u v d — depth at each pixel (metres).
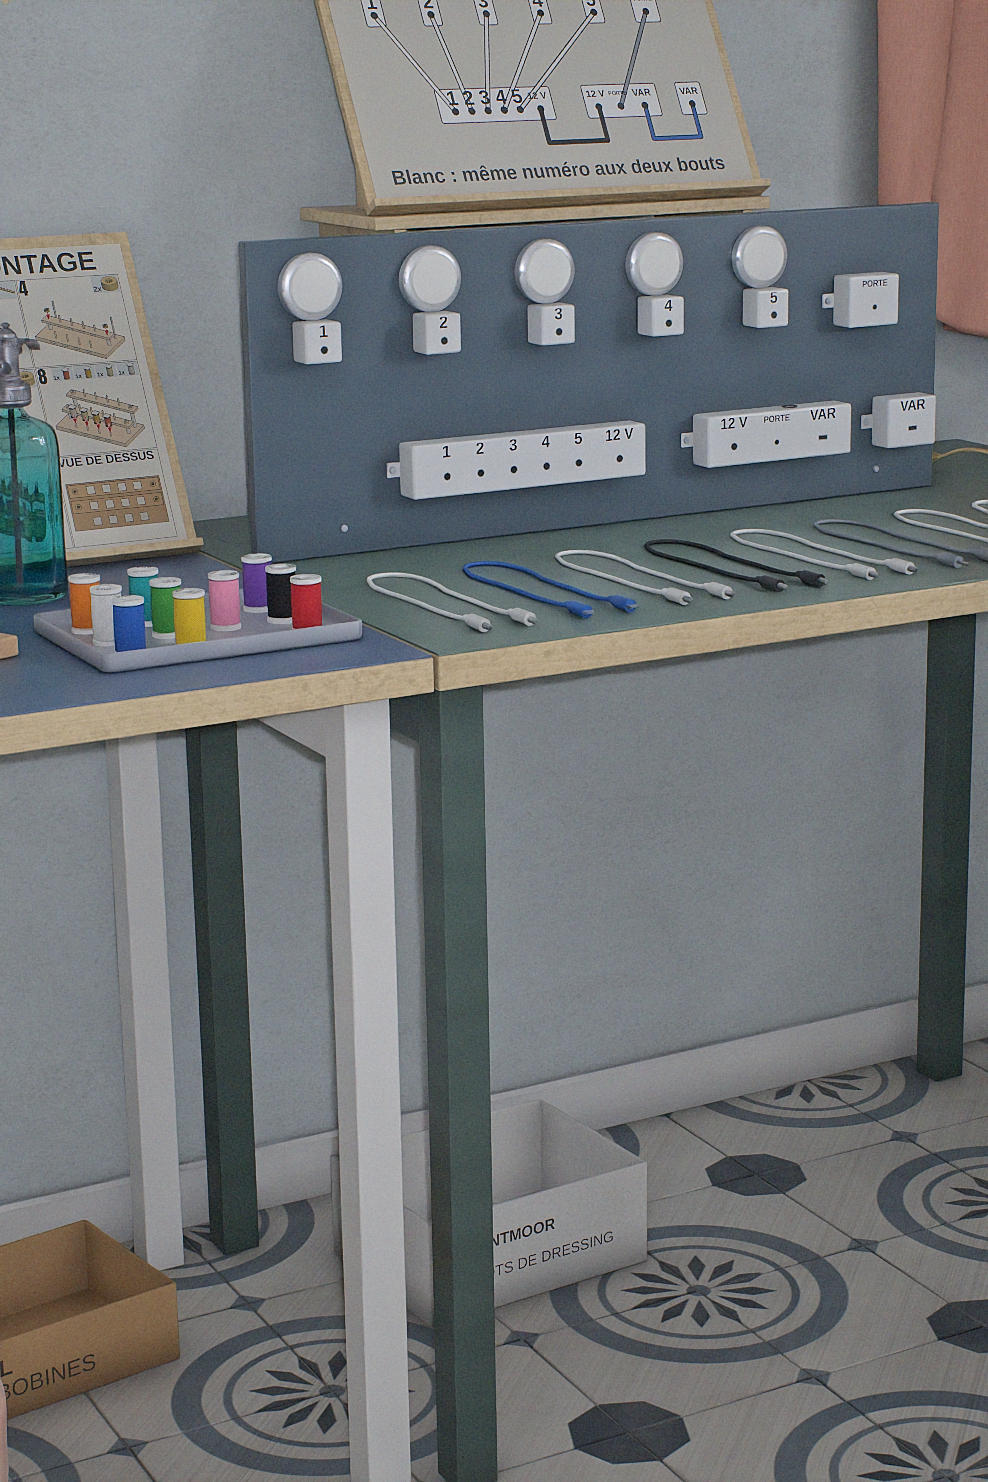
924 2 2.845
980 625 3.171
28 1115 2.718
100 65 2.511
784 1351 2.542
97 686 1.982
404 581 2.334
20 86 2.479
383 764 2.109
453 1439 2.297
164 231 2.577
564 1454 2.366
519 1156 2.861
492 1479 2.319
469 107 2.550
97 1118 2.756
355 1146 2.182
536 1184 2.882
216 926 2.667
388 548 2.473
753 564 2.372
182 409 2.627
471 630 2.144
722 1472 2.332
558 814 2.944
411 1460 2.360
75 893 2.688
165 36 2.534
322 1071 2.873
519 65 2.587
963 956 3.149
